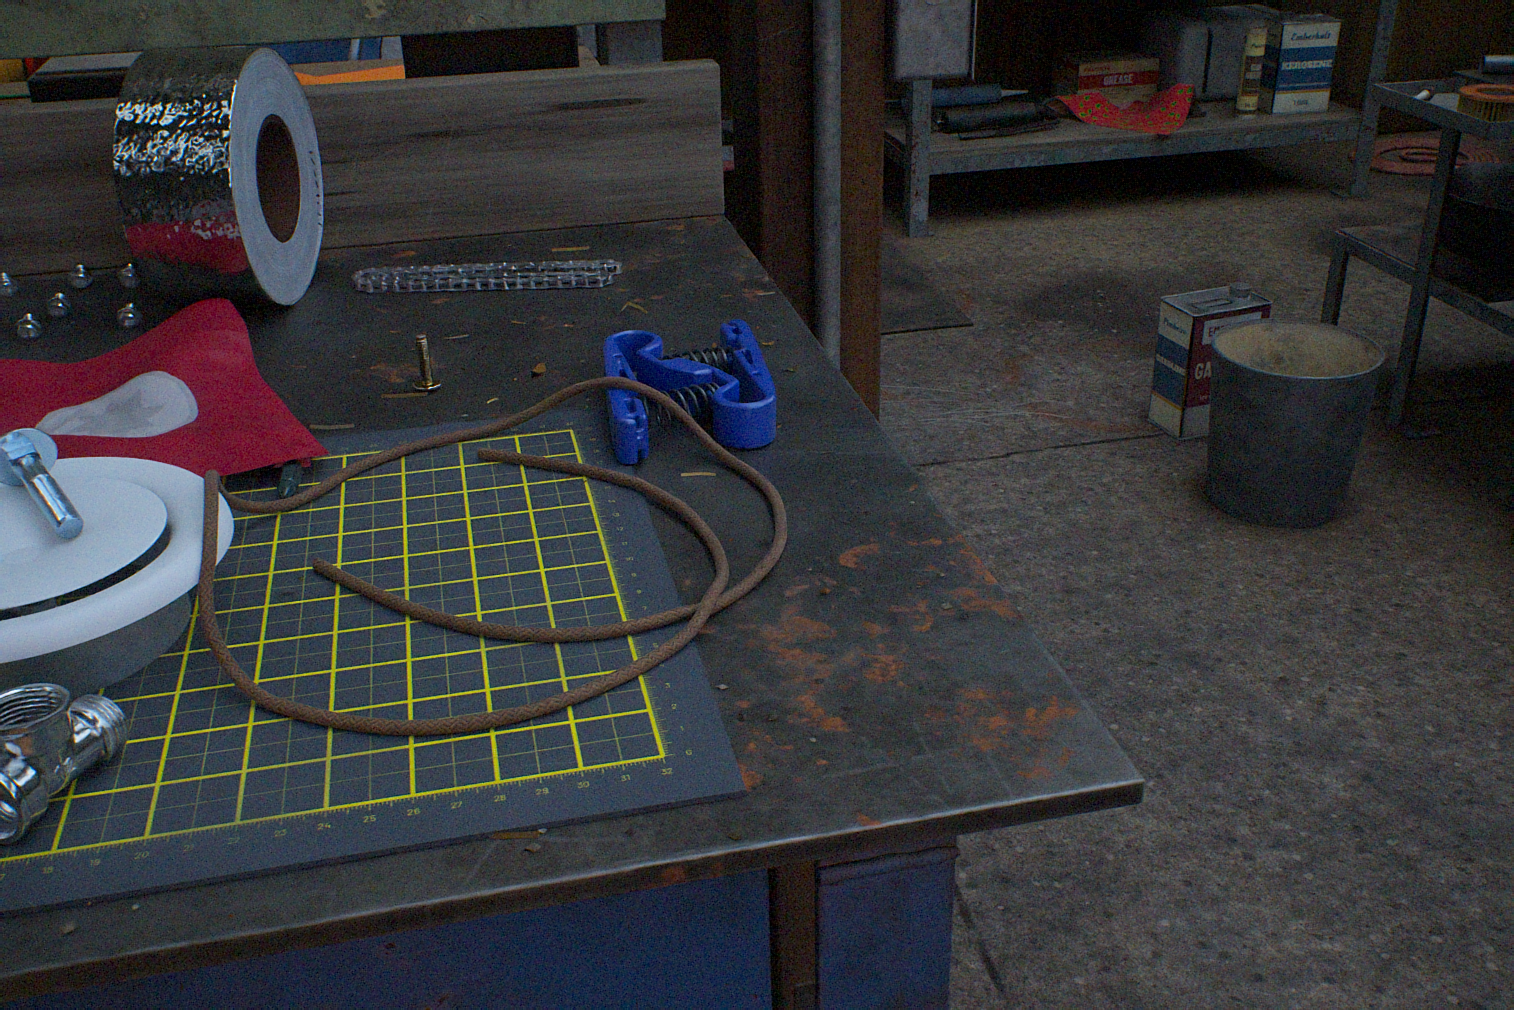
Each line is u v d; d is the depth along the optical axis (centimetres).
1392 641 206.9
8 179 87.8
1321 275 347.0
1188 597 218.7
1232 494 239.1
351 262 91.6
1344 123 394.7
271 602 54.4
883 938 51.9
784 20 94.7
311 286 87.6
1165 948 155.4
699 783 44.4
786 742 46.5
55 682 48.5
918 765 45.3
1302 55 391.9
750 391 68.3
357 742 46.6
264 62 80.3
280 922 39.8
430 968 48.9
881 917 51.4
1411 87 240.3
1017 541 235.1
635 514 60.1
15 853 42.2
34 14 86.2
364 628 52.7
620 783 44.4
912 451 265.8
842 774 45.0
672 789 44.1
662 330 79.7
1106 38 431.1
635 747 46.0
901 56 96.0
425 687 49.3
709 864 42.0
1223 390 233.8
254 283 79.3
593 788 44.3
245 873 41.3
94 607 46.7
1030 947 156.0
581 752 45.9
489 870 41.5
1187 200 405.6
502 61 109.7
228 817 43.4
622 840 42.5
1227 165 437.6
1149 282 345.3
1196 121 394.2
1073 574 225.4
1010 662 50.2
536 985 50.3
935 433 272.5
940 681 49.3
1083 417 277.5
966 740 46.4
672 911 50.2
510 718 47.0
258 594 55.0
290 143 84.3
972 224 389.9
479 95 91.8
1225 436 236.3
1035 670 49.8
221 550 51.1
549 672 49.9
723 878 50.0
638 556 56.9
